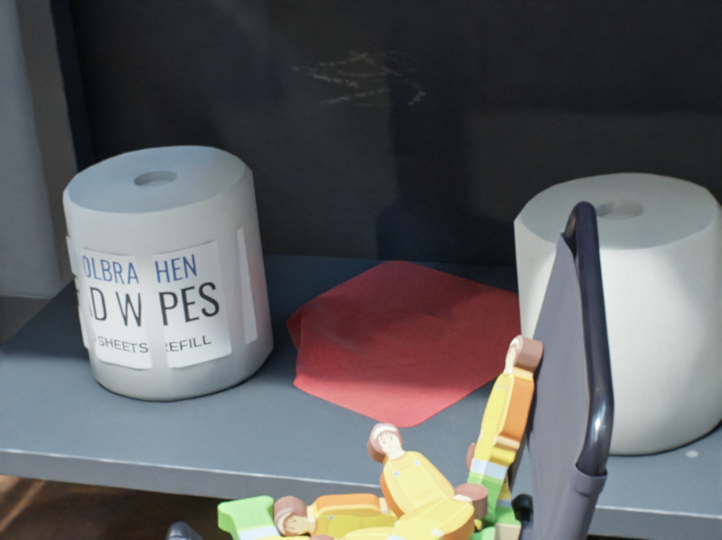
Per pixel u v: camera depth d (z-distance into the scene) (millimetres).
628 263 1681
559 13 2054
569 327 1279
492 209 2177
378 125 2180
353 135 2196
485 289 2109
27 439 1905
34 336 2117
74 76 2225
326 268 2203
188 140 2270
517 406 1333
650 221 1732
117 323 1921
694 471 1728
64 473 1878
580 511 1060
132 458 1851
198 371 1935
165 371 1929
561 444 1213
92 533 2103
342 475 1784
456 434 1832
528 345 1344
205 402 1939
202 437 1875
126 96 2273
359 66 2157
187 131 2265
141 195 1909
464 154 2160
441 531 1264
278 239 2286
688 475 1723
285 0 2153
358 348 2009
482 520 1328
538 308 1750
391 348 2004
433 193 2193
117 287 1901
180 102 2252
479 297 2093
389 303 2101
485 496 1308
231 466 1819
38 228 2394
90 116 2301
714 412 1776
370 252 2252
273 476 1796
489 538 1297
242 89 2218
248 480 1807
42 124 2232
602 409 1057
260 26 2177
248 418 1901
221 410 1921
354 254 2260
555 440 1245
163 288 1892
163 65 2239
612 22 2038
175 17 2207
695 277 1707
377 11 2122
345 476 1782
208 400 1943
